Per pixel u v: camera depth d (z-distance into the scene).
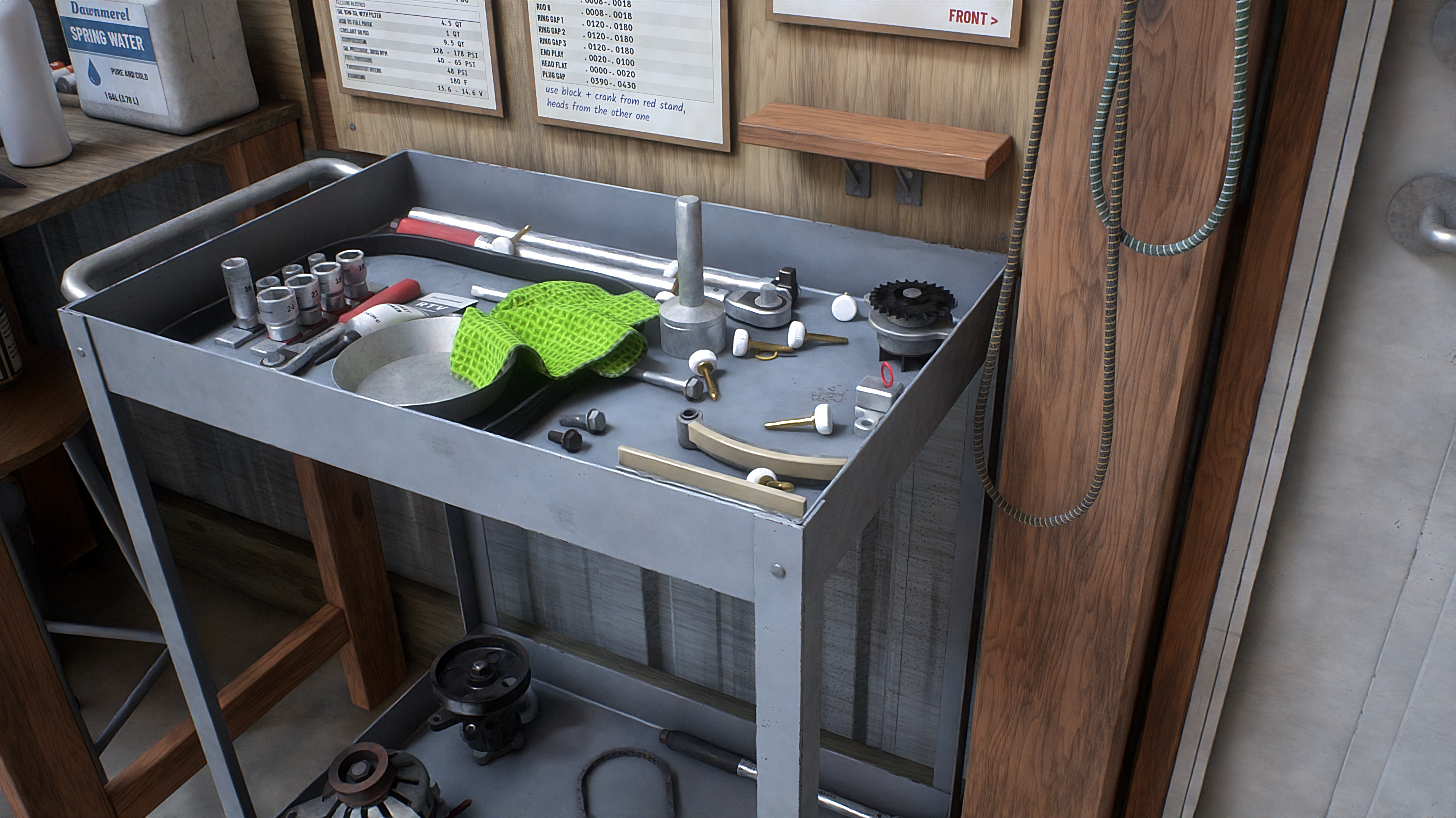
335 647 1.732
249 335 1.129
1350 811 1.210
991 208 1.092
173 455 2.042
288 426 0.954
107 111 1.379
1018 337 1.002
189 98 1.322
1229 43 0.822
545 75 1.241
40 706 1.308
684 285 1.065
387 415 0.889
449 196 1.368
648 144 1.234
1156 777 1.256
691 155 1.216
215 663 1.926
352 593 1.733
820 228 1.162
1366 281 0.976
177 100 1.315
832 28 1.085
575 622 1.734
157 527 1.178
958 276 1.117
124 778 1.459
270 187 1.291
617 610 1.678
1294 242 0.953
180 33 1.292
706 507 0.780
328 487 1.641
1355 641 1.126
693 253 1.049
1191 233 0.894
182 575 2.120
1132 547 1.040
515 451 0.841
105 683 1.889
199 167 1.671
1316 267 0.949
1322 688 1.165
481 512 0.889
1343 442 1.045
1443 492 1.020
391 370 1.044
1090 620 1.095
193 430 1.977
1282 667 1.175
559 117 1.257
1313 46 0.877
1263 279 0.972
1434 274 0.948
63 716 1.338
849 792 1.513
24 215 1.165
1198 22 0.825
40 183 1.222
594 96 1.225
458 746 1.607
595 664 1.635
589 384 1.047
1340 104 0.887
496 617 1.696
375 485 1.809
